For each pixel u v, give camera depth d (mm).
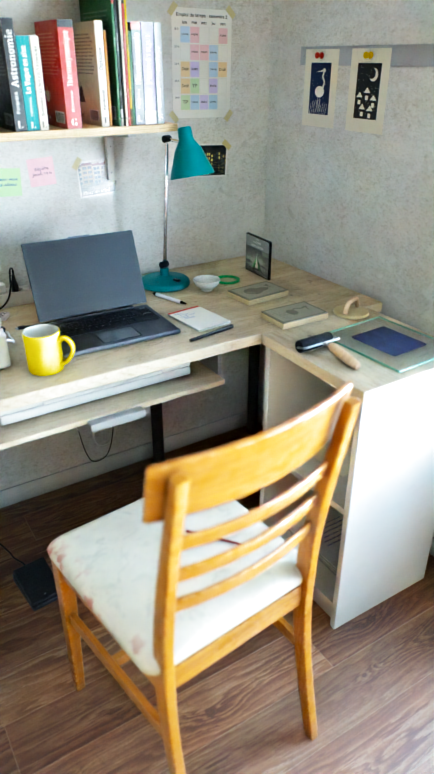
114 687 1527
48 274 1621
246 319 1690
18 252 1825
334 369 1418
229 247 2219
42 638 1656
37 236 1836
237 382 2503
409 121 1612
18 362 1451
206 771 1347
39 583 1769
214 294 1870
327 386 1787
